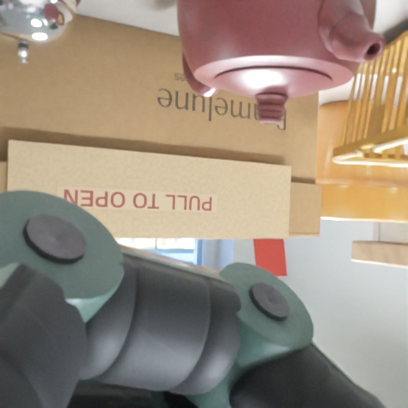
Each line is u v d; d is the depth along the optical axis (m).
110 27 0.376
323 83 0.258
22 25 0.278
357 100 0.416
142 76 0.389
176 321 0.052
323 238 2.142
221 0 0.230
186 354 0.053
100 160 0.367
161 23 0.378
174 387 0.056
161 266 0.054
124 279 0.050
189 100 0.409
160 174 0.390
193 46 0.249
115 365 0.051
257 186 0.434
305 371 0.057
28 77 0.348
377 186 0.575
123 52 0.381
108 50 0.375
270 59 0.234
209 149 0.419
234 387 0.058
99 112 0.373
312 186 0.467
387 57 0.372
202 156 0.416
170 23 0.377
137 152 0.380
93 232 0.052
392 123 0.604
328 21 0.224
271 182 0.441
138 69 0.387
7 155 0.343
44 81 0.353
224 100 0.424
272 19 0.224
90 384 0.059
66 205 0.053
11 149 0.337
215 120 0.421
